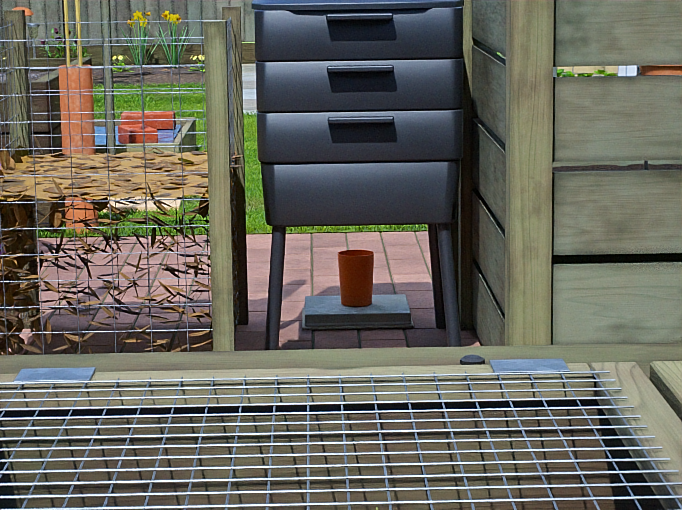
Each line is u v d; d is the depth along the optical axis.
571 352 1.490
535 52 2.728
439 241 3.370
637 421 1.193
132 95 9.475
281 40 3.258
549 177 2.768
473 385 1.321
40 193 3.175
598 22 2.745
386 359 1.476
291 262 4.562
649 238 2.815
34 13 11.806
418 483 1.341
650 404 1.235
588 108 2.771
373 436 1.332
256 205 5.459
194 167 3.518
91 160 3.664
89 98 4.996
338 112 3.288
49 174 3.410
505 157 2.826
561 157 2.786
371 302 3.856
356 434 1.332
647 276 2.827
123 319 3.906
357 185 3.322
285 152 3.299
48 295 4.183
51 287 3.161
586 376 1.322
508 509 1.346
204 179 3.325
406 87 3.280
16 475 1.333
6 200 3.129
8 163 3.489
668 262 2.834
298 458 1.335
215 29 3.048
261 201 5.545
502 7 3.038
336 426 1.330
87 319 3.908
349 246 4.785
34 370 1.350
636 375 1.317
